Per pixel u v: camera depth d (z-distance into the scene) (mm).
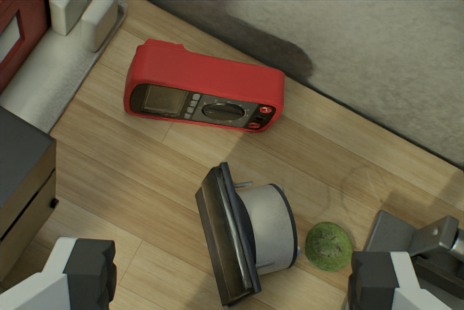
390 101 602
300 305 553
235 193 494
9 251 400
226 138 592
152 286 531
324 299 559
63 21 559
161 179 565
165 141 578
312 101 626
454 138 608
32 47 567
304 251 570
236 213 488
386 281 163
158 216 552
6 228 363
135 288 527
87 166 554
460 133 597
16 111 549
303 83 640
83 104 573
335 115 627
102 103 578
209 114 565
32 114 551
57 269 163
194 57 530
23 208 398
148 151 571
